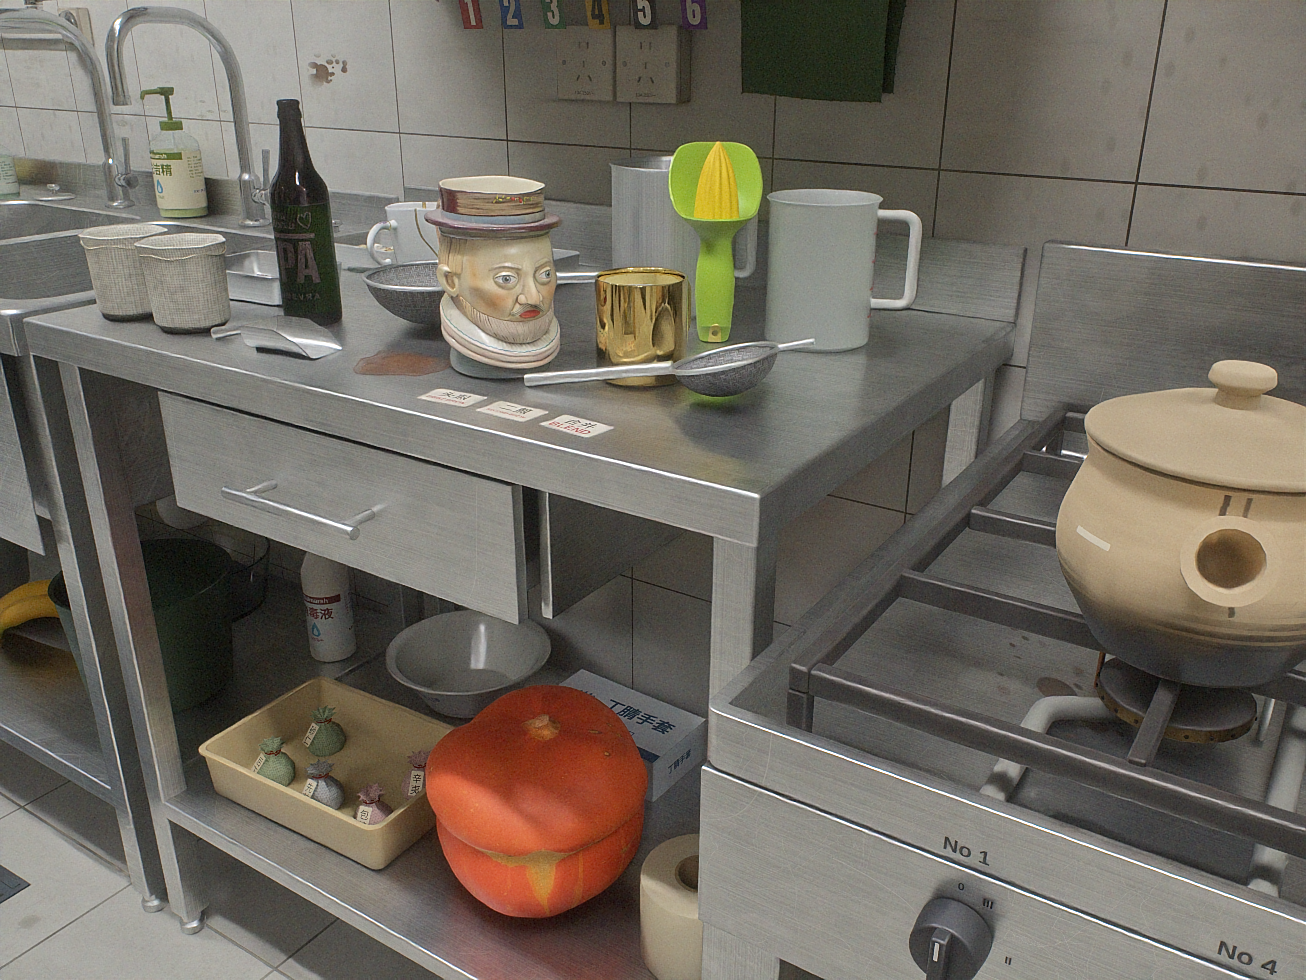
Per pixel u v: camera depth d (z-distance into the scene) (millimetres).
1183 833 630
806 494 808
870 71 1121
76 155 2042
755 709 731
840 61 1130
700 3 1216
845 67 1130
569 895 1185
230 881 1609
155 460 1435
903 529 935
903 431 957
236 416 1039
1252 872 580
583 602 1694
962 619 860
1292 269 1018
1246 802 563
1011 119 1137
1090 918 586
